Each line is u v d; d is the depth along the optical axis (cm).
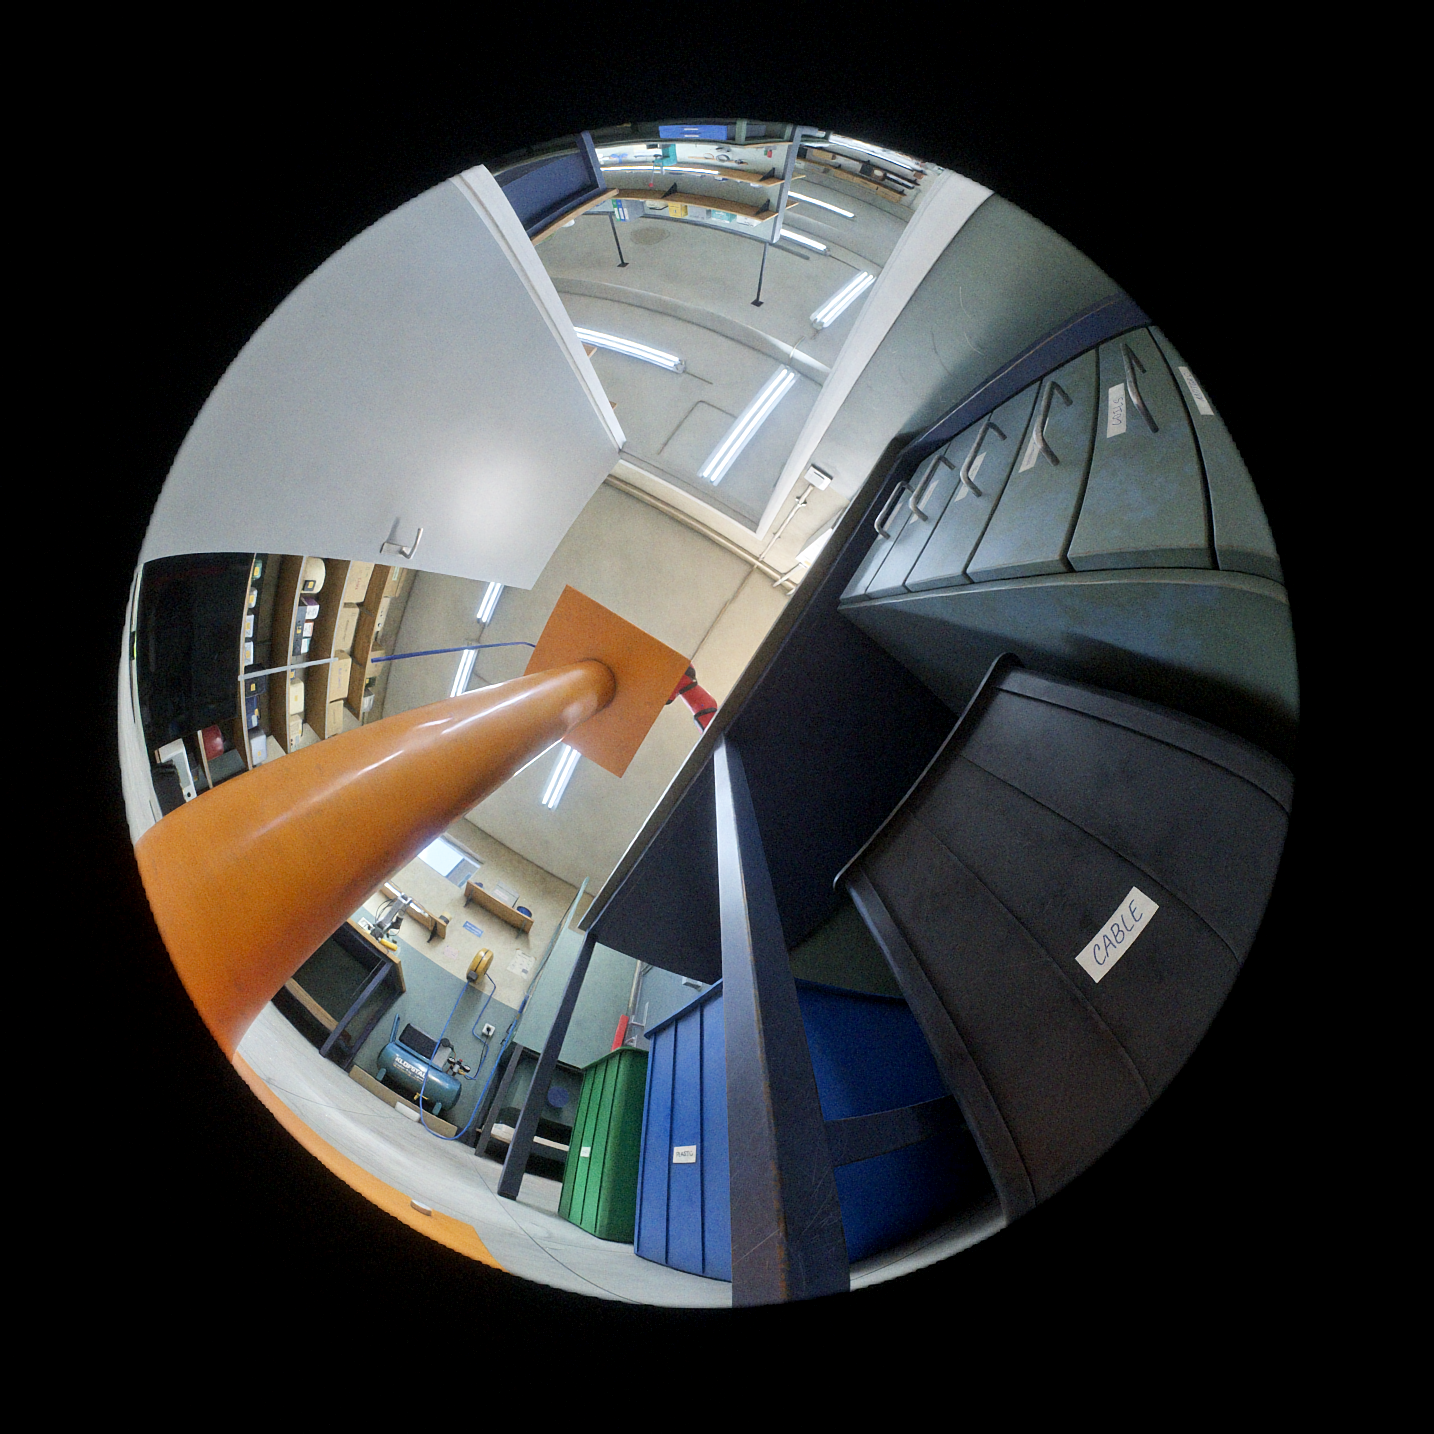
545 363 68.7
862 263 135.8
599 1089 35.9
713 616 254.9
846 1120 9.0
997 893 14.3
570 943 186.1
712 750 71.3
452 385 49.8
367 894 12.2
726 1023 15.9
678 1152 16.3
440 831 20.1
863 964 64.7
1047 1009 7.2
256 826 6.0
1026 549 16.8
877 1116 9.3
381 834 13.6
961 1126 18.3
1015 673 20.7
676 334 182.6
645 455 157.3
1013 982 10.0
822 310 164.6
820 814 73.6
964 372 27.9
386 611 222.0
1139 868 6.7
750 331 168.2
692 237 131.9
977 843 17.7
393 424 43.8
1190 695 7.6
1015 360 17.3
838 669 64.6
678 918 83.0
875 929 21.3
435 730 21.1
